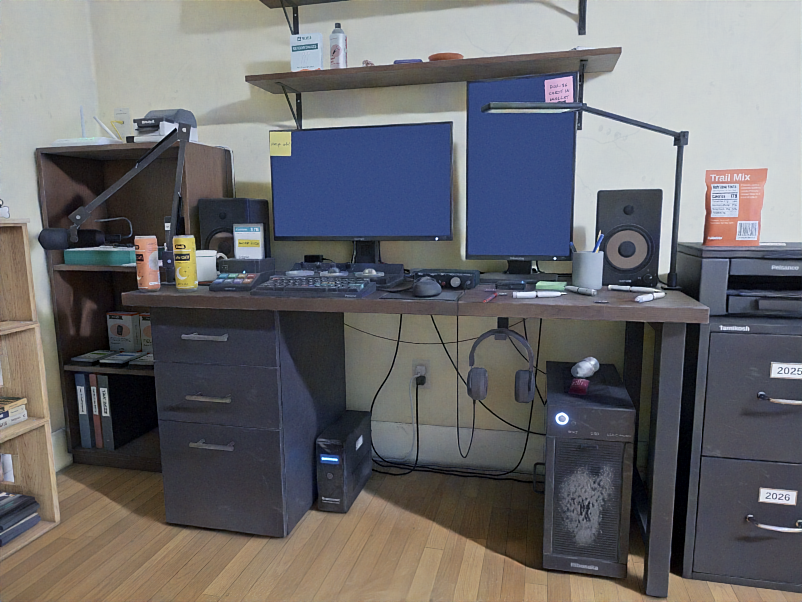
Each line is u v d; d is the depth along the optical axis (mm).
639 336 1845
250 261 1739
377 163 1837
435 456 2214
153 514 1866
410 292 1535
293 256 2248
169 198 2298
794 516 1418
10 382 1766
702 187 1865
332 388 2029
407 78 1938
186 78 2242
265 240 1809
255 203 1961
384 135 1818
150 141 1960
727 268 1444
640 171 1903
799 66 1751
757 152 1813
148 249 1602
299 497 1771
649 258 1588
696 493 1466
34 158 2078
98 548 1677
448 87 2009
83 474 2164
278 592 1471
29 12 2042
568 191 1688
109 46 2301
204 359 1653
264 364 1608
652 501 1393
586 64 1771
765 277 1620
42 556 1640
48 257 2118
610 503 1462
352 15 2051
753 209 1505
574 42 1891
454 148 2036
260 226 1788
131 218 2355
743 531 1453
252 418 1644
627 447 1426
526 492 1983
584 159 1939
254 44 2155
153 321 1675
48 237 1640
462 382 2161
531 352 1408
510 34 1934
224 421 1668
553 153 1686
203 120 2252
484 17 1946
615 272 1621
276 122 2181
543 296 1432
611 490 1456
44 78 2110
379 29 2036
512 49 1940
